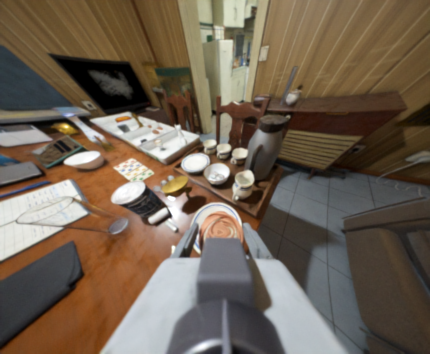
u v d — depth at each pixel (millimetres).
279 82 1267
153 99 2210
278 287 71
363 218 833
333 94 1130
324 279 804
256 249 123
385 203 1149
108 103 1653
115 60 1731
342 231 984
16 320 262
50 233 368
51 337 247
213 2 2532
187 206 397
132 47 1817
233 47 3392
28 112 1299
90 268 302
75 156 588
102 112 1786
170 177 503
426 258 603
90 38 1566
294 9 1016
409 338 536
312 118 988
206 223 187
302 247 919
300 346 52
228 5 2551
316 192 1262
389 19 892
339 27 963
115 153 684
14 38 1335
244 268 59
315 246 922
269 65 1237
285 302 64
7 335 253
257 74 1331
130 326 57
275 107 1126
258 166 386
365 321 636
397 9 874
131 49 1814
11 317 267
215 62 2574
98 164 585
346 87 1078
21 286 294
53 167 607
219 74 2666
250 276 55
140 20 1816
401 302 570
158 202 389
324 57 1048
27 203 452
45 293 279
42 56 1418
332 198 1202
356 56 988
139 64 1916
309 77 1141
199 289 54
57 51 1458
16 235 376
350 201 1172
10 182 530
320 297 756
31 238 364
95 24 1572
